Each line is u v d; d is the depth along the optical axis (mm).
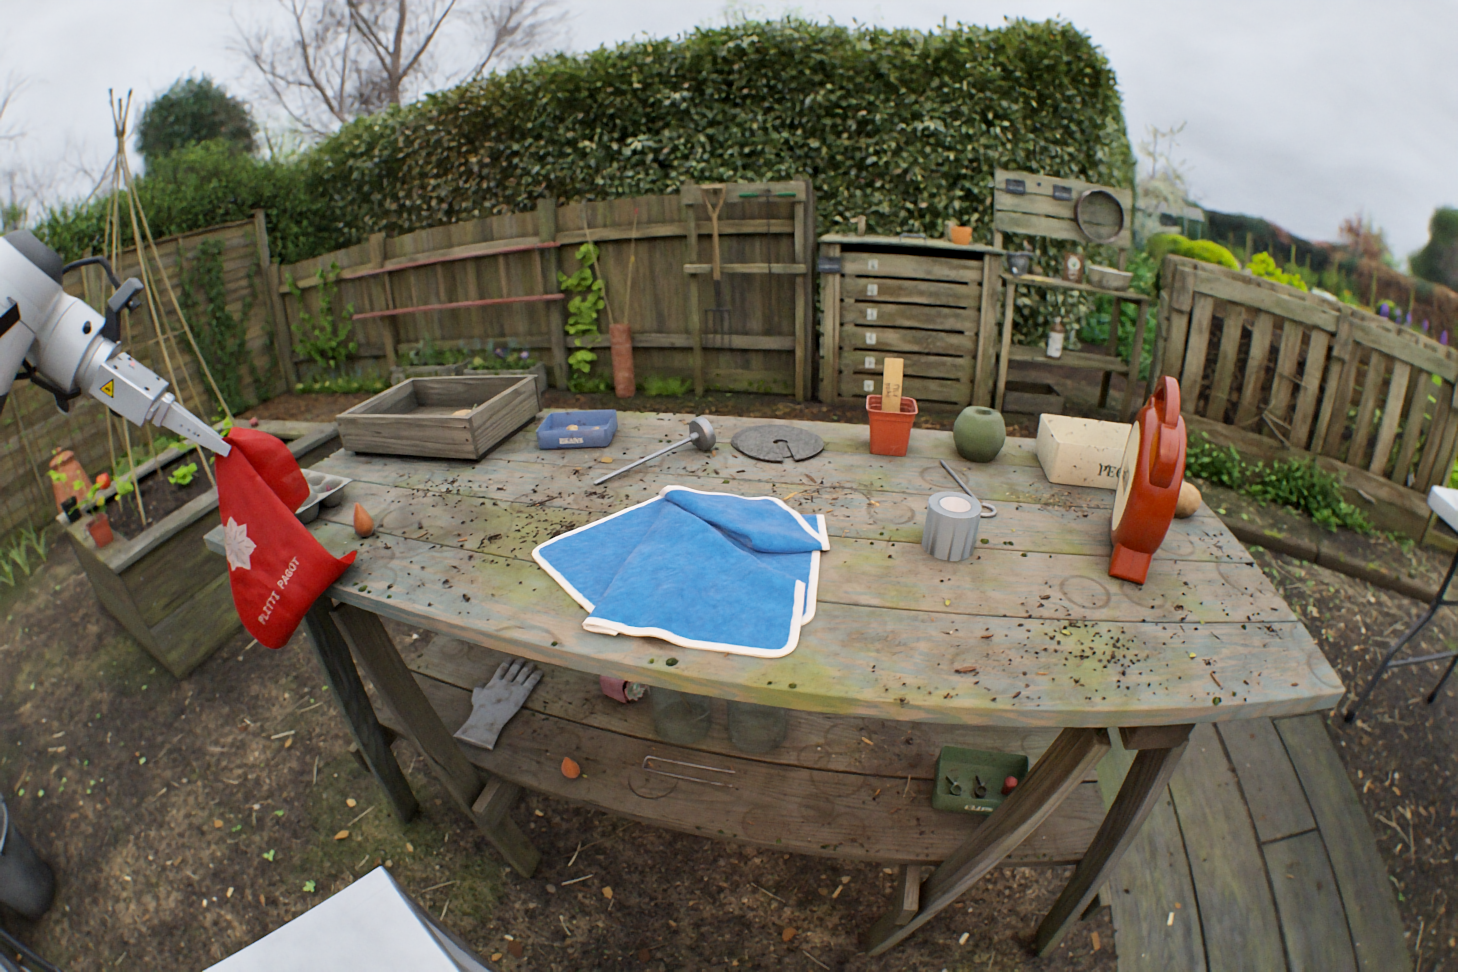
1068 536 547
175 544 1277
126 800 793
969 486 667
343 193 5166
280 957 258
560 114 4251
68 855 547
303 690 1319
